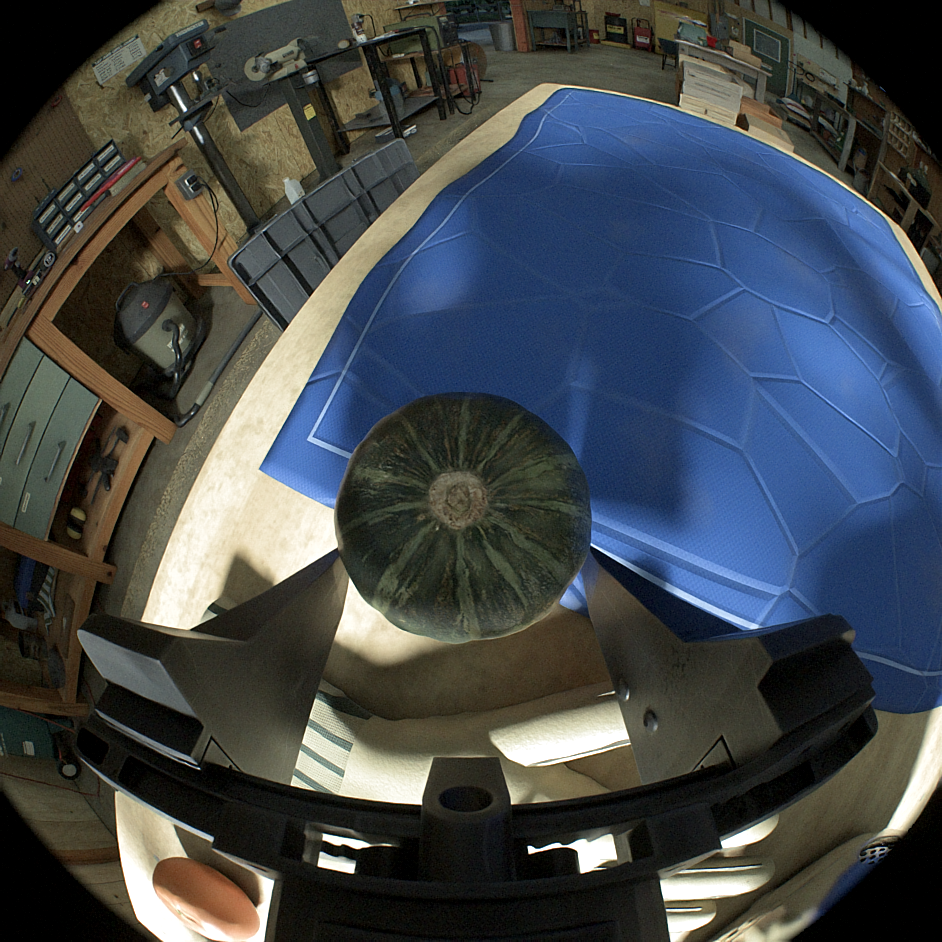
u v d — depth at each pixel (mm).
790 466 141
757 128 981
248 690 65
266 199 1852
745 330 169
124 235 1124
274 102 1412
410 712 133
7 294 583
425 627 98
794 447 143
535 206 215
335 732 116
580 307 186
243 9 596
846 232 192
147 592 1112
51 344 675
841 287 173
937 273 942
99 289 1136
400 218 239
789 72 2246
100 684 992
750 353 163
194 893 63
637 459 154
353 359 192
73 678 891
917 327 151
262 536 167
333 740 115
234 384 1372
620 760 114
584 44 3924
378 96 1597
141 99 649
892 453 129
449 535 94
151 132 875
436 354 186
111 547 1213
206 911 56
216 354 1465
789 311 166
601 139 260
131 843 97
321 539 162
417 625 98
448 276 204
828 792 78
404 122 2224
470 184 235
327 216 784
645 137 259
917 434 128
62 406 786
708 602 129
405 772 102
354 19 1274
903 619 98
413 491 97
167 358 1344
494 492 96
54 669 854
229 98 1132
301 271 827
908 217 925
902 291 165
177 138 1047
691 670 65
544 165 245
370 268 221
